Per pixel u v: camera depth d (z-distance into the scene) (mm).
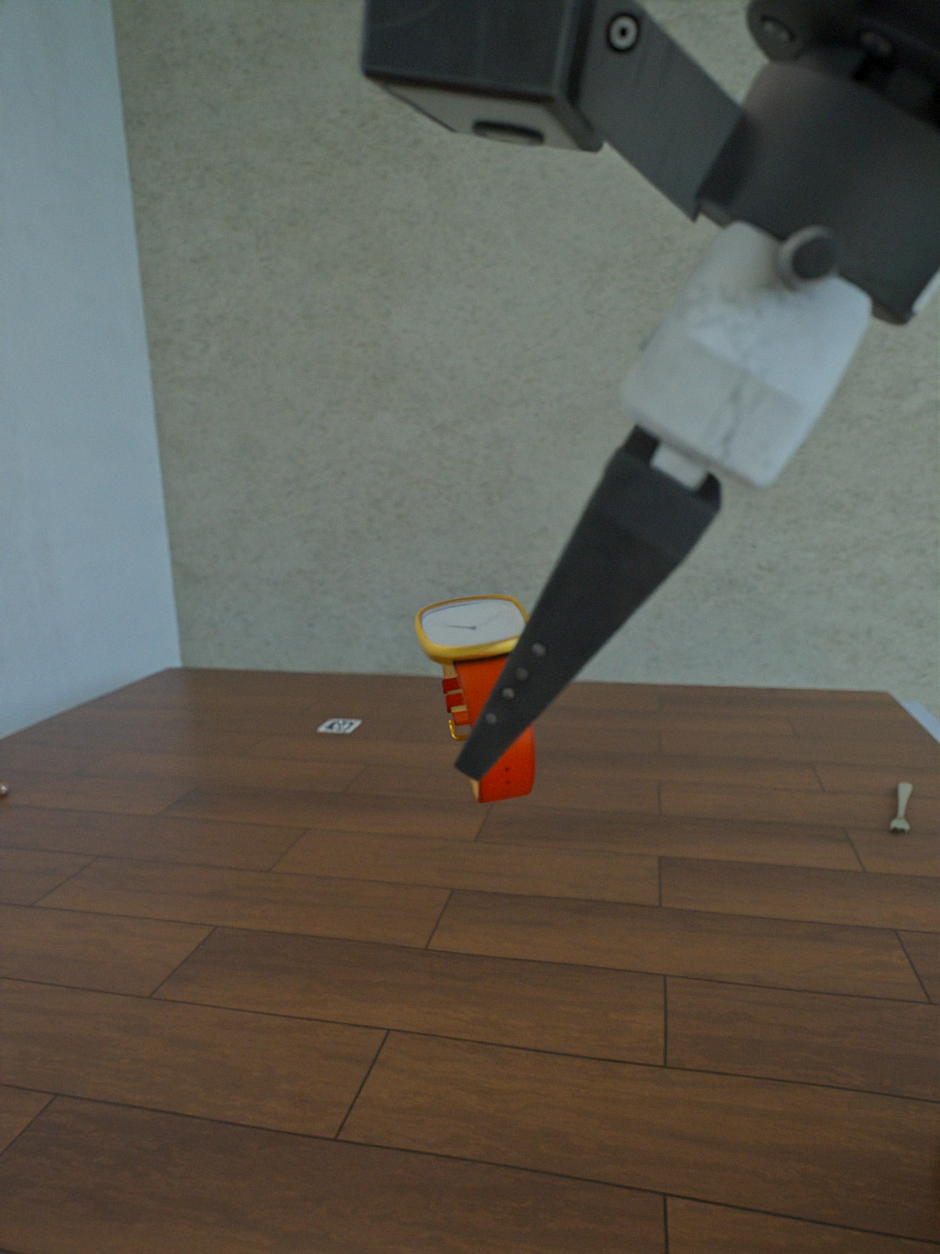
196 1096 480
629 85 175
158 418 1665
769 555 1476
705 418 149
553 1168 425
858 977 574
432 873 735
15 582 1304
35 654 1350
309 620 1690
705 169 178
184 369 1631
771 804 863
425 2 162
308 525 1647
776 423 147
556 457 1517
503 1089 479
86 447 1464
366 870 744
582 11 160
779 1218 394
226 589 1715
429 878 726
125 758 1051
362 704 1264
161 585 1699
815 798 875
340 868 749
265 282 1560
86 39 1447
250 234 1547
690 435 150
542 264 1451
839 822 817
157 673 1491
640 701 1243
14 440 1297
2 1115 470
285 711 1238
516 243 1453
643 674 1570
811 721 1129
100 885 729
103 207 1499
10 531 1292
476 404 1527
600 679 1589
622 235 1414
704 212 194
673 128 176
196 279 1587
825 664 1496
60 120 1386
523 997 562
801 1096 469
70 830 843
